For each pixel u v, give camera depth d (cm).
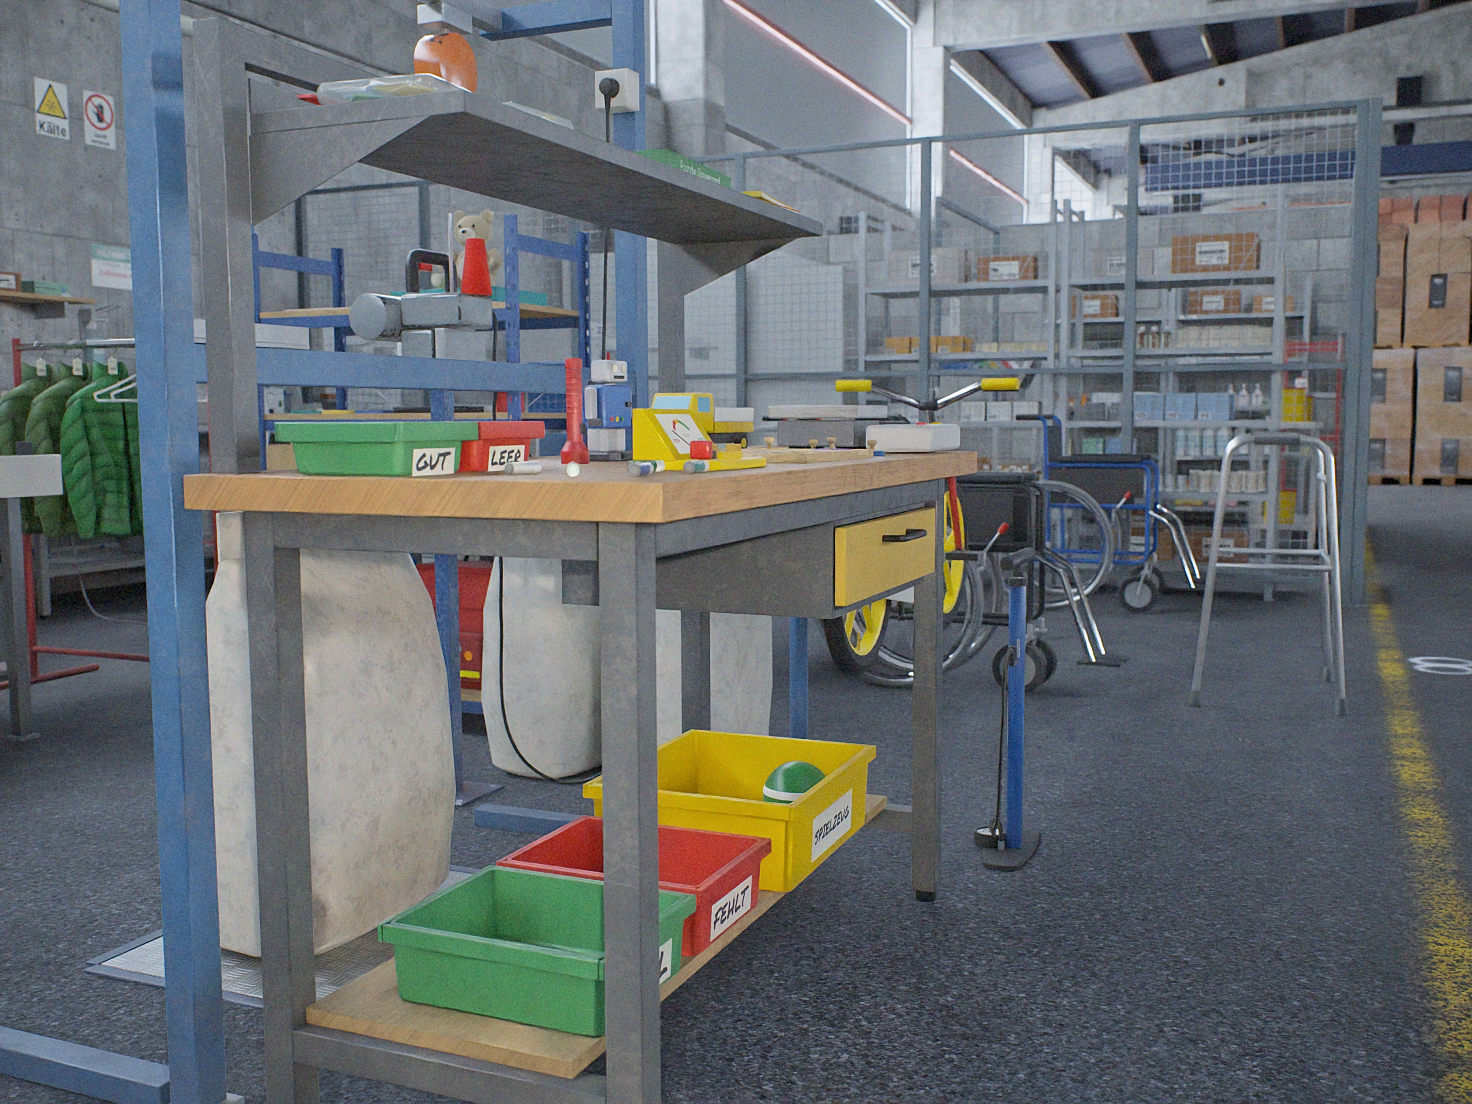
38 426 441.3
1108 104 2844.0
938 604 252.5
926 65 2110.8
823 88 1784.5
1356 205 638.9
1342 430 1135.9
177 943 176.1
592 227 1225.7
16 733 391.9
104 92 740.3
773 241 257.8
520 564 339.5
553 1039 159.3
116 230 750.6
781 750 247.7
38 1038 193.9
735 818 208.9
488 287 275.1
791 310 760.4
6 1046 191.4
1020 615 281.3
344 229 921.8
